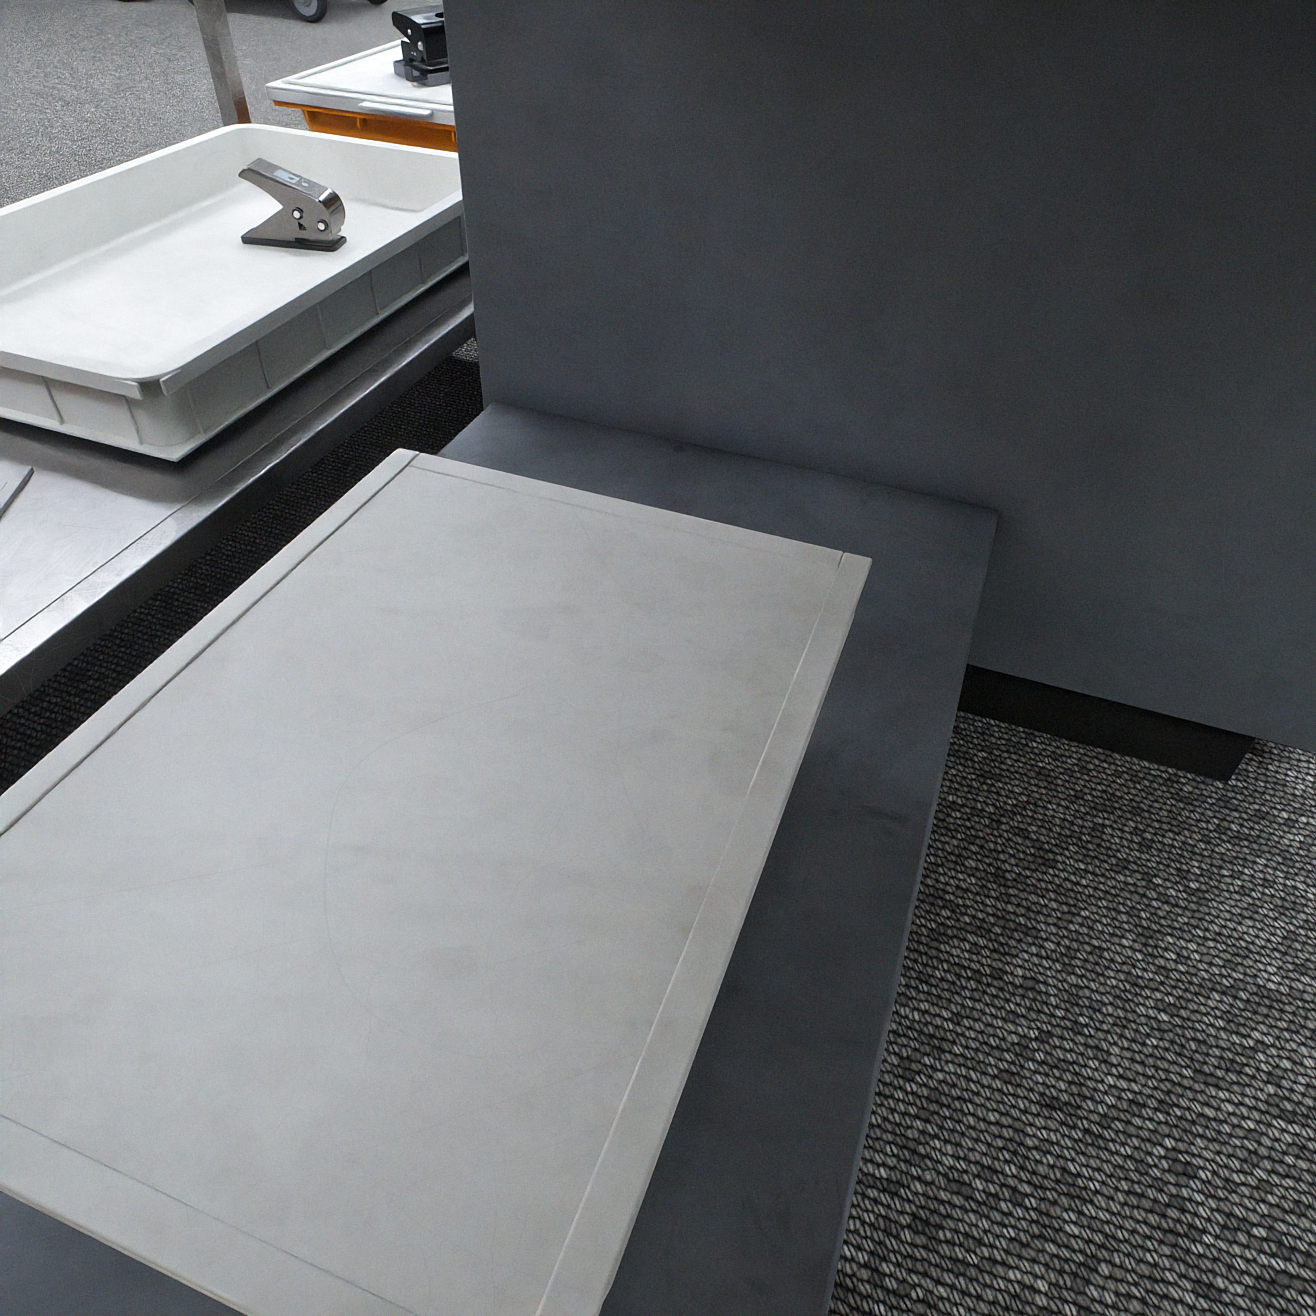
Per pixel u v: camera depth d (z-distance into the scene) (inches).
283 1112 10.59
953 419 26.00
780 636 16.68
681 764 14.47
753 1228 13.55
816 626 16.83
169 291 37.65
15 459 29.35
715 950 12.15
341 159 45.22
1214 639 27.31
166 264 39.62
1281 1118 22.93
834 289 24.96
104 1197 9.87
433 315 37.82
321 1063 11.00
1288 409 22.95
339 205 40.85
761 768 14.39
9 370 29.44
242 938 12.13
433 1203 9.96
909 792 19.47
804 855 18.26
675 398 28.59
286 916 12.38
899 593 24.22
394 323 37.18
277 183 39.55
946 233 23.19
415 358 35.27
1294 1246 20.91
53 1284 12.81
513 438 29.24
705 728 15.02
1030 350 24.19
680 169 24.45
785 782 14.20
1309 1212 21.42
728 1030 15.68
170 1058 10.99
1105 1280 20.34
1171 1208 21.41
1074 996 25.10
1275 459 23.75
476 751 14.54
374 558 17.97
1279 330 21.99
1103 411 24.49
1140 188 21.23
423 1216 9.87
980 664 30.69
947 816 29.35
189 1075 10.86
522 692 15.49
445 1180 10.13
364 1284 9.42
